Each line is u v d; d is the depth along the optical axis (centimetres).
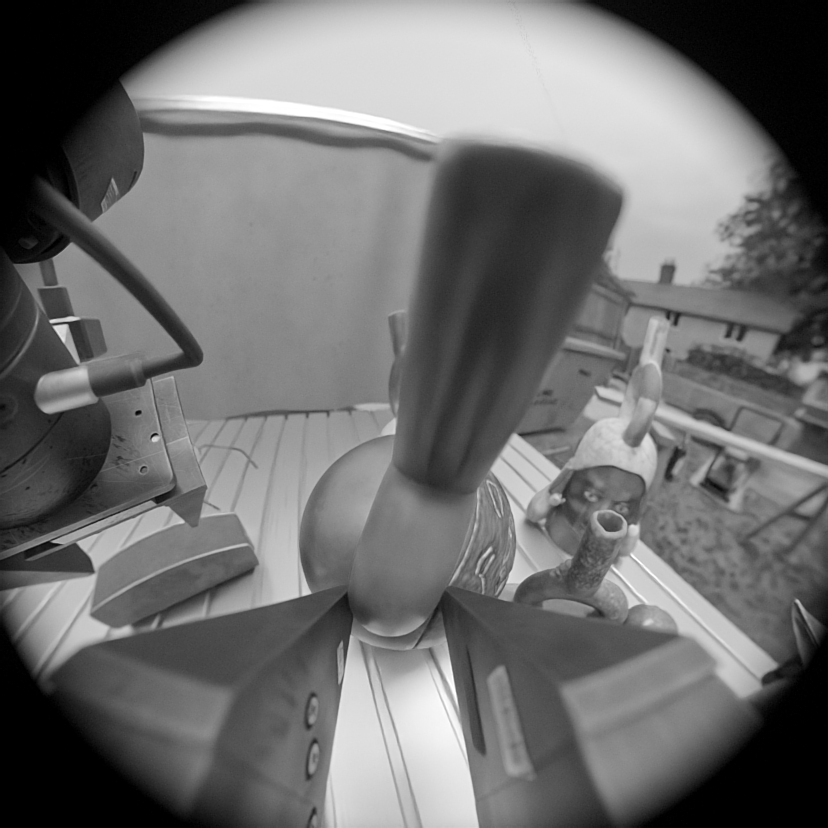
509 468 46.1
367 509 11.7
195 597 17.7
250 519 28.9
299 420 55.7
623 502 22.0
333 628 5.9
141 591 12.6
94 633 11.2
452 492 6.9
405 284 55.6
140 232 29.0
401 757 10.6
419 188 44.9
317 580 11.2
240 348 49.1
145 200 26.7
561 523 28.6
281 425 52.8
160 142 23.0
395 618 6.2
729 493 157.9
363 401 66.7
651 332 20.0
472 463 5.6
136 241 29.4
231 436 46.3
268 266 43.8
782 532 109.5
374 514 7.1
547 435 253.6
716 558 97.8
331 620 5.9
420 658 17.2
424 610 6.5
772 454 72.1
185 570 15.4
